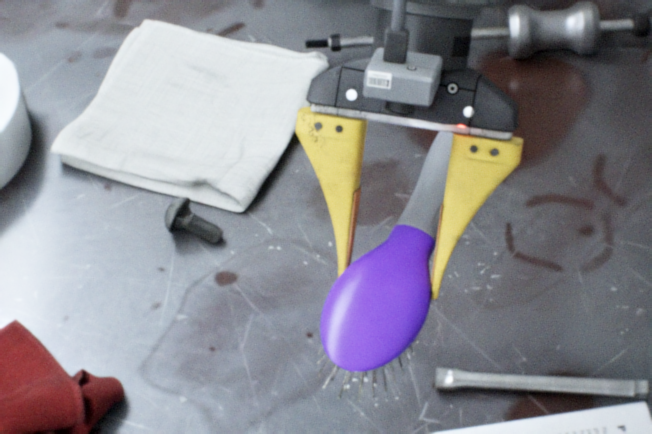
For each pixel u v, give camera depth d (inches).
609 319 45.48
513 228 47.97
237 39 54.34
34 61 54.29
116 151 50.49
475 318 45.82
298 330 45.94
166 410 44.38
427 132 50.82
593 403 43.60
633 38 53.16
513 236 47.76
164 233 48.73
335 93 35.14
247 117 51.49
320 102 35.25
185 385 44.90
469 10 34.24
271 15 55.05
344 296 35.17
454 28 34.30
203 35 54.11
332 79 35.10
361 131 35.49
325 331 34.77
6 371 45.56
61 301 47.21
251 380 44.88
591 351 44.78
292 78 52.19
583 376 44.22
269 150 50.06
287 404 44.26
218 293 47.04
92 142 50.74
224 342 45.82
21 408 42.33
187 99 52.19
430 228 36.88
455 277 46.86
